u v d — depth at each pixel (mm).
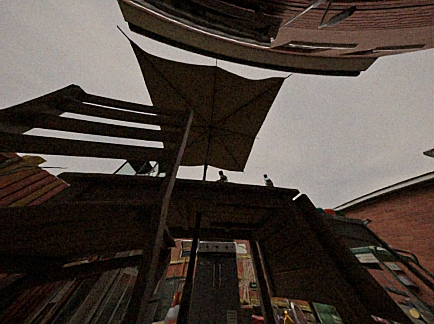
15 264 396
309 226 603
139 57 1374
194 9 1298
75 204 265
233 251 1944
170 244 498
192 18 1396
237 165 2632
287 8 1248
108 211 278
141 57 1387
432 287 943
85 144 375
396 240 3670
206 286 1664
